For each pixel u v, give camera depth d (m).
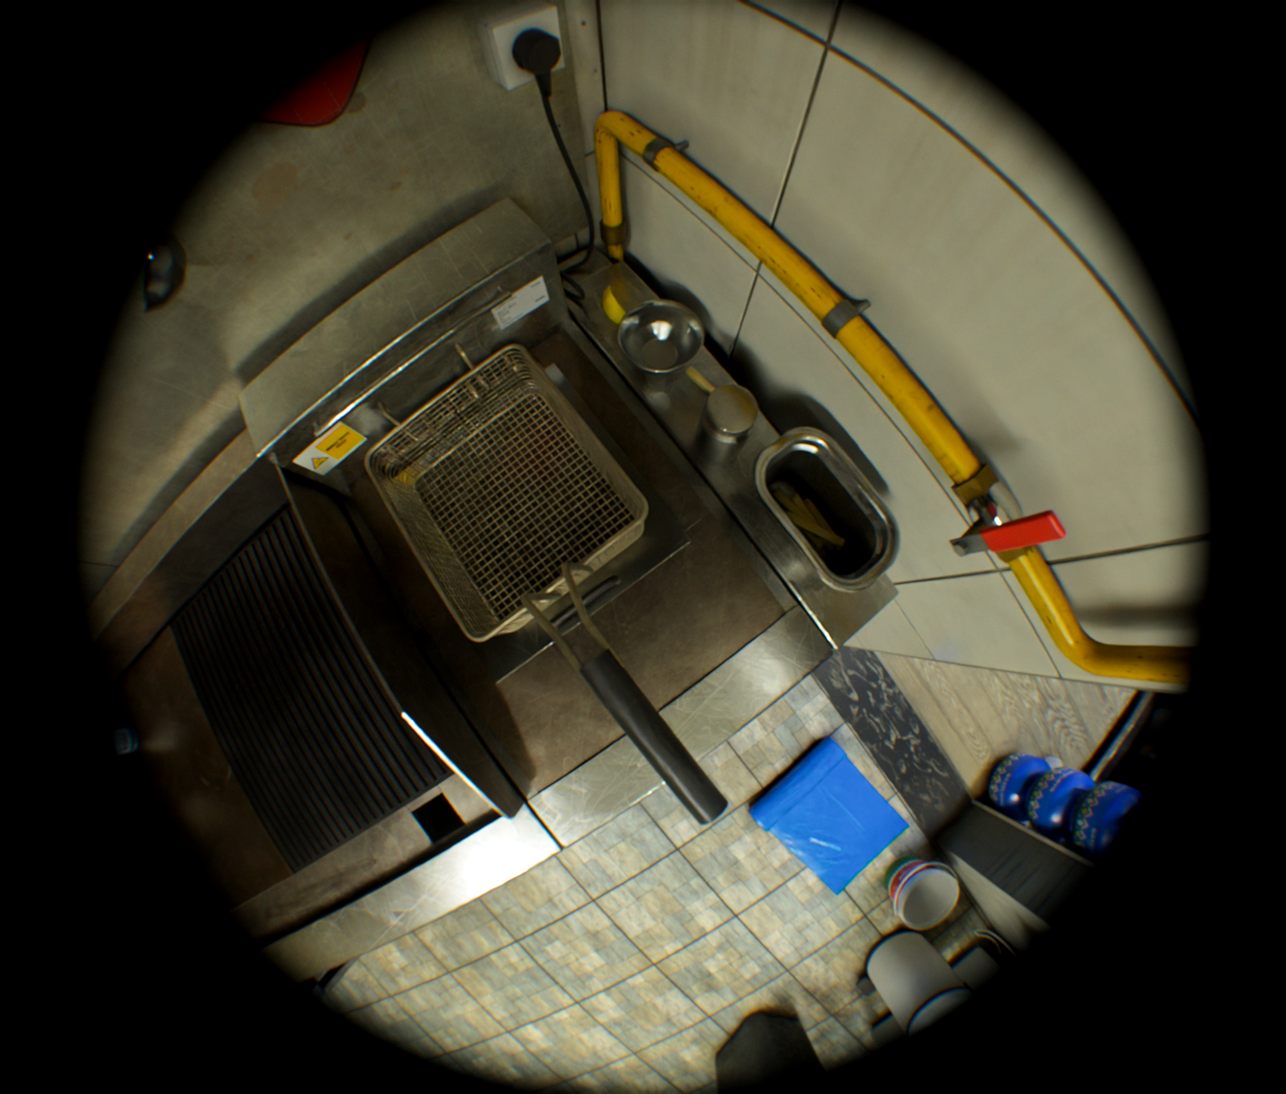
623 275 0.598
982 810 1.184
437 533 0.522
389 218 0.394
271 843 0.474
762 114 0.284
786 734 1.320
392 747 0.506
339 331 0.420
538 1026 1.133
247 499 0.486
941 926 1.175
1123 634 0.270
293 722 0.506
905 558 0.541
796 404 0.554
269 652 0.522
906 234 0.265
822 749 1.251
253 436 0.402
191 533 0.447
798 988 1.153
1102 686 1.307
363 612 0.451
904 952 1.064
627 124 0.370
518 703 0.509
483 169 0.413
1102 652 0.262
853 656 1.354
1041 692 1.315
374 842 0.497
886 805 1.266
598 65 0.369
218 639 0.525
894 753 1.298
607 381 0.574
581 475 0.548
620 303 0.581
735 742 1.318
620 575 0.527
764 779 1.297
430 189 0.395
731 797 1.289
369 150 0.315
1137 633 0.255
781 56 0.229
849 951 1.175
